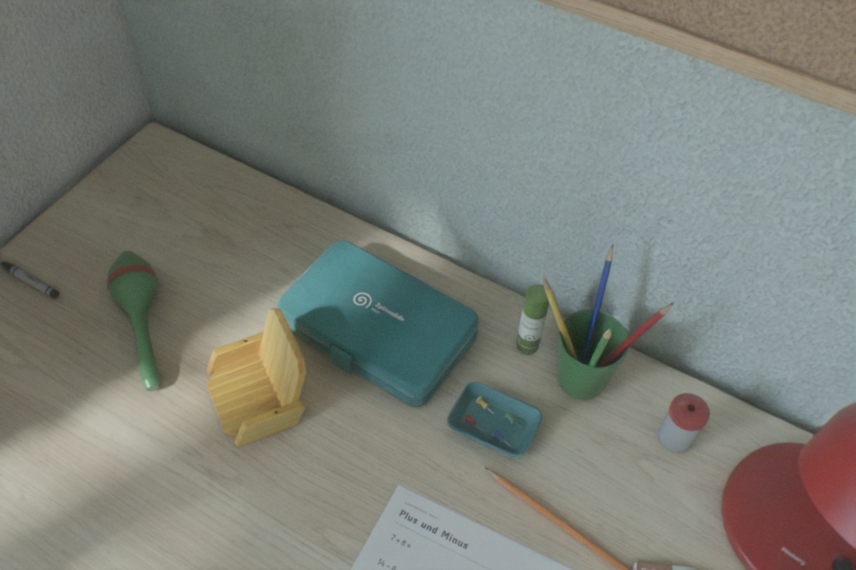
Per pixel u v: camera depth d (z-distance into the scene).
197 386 0.917
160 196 1.084
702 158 0.751
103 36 1.049
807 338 0.833
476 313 0.939
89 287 0.994
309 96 0.983
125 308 0.942
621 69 0.731
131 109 1.151
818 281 0.777
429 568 0.802
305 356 0.943
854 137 0.660
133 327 0.935
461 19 0.786
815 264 0.765
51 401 0.902
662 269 0.874
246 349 0.918
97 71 1.066
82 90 1.057
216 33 0.993
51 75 1.004
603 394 0.921
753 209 0.760
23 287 0.992
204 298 0.988
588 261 0.926
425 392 0.886
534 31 0.752
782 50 0.630
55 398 0.904
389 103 0.919
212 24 0.986
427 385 0.881
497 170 0.902
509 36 0.771
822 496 0.505
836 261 0.751
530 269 0.989
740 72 0.655
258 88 1.024
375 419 0.897
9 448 0.868
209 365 0.919
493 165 0.900
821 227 0.734
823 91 0.629
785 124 0.684
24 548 0.805
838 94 0.625
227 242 1.040
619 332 0.882
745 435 0.894
